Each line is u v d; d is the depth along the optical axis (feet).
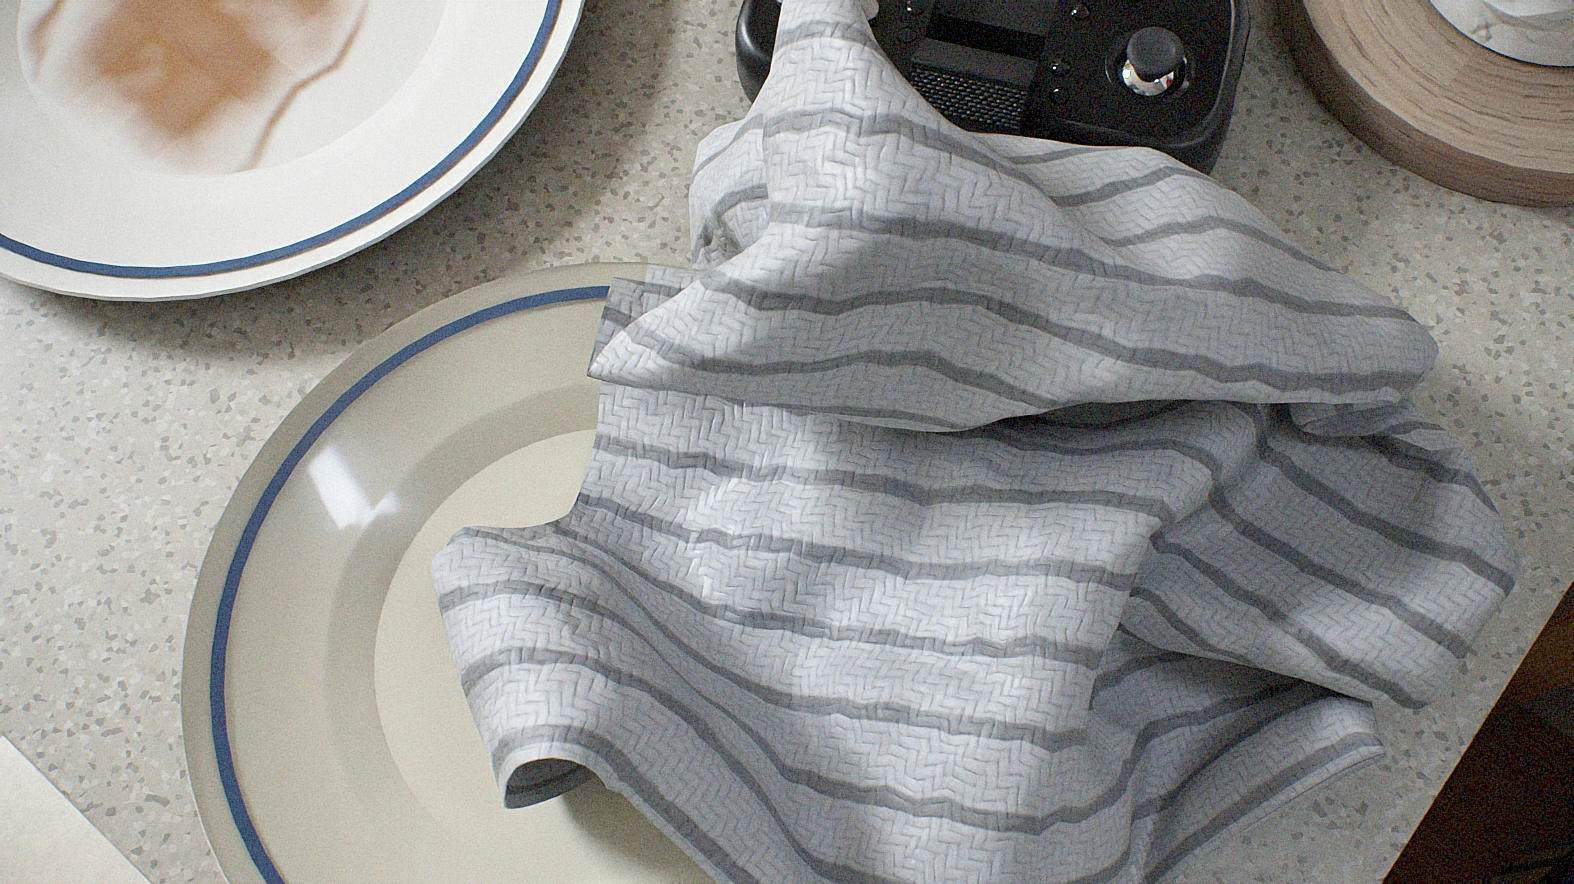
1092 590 1.040
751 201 1.175
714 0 1.574
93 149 1.503
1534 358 1.382
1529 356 1.383
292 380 1.413
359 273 1.457
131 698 1.296
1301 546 1.177
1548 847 3.512
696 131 1.510
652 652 1.020
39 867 4.141
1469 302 1.406
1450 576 1.096
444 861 1.097
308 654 1.149
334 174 1.454
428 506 1.216
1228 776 1.169
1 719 1.292
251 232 1.420
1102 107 1.344
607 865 1.104
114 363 1.426
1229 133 1.489
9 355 1.433
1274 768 1.146
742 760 1.015
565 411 1.239
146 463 1.384
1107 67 1.358
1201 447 1.099
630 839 1.111
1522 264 1.420
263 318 1.441
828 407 1.060
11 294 1.460
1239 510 1.207
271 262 1.393
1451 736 1.248
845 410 1.065
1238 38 1.361
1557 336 1.390
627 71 1.542
